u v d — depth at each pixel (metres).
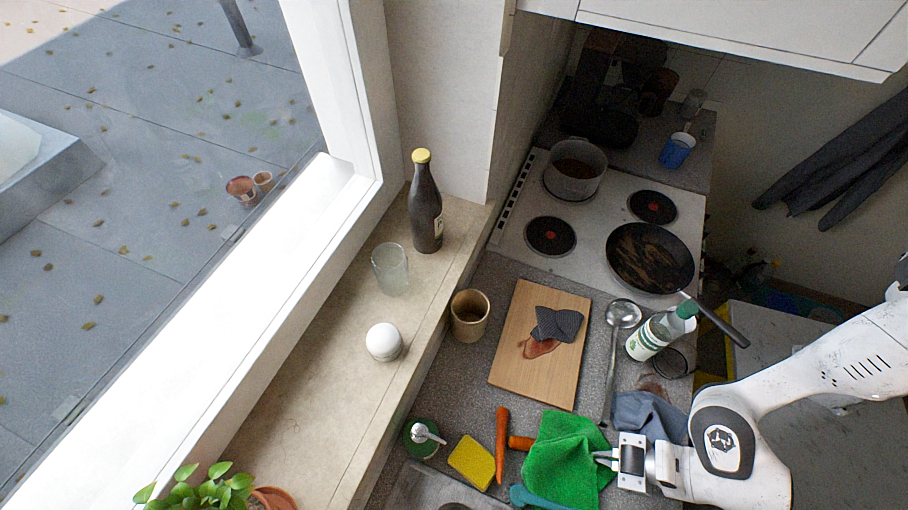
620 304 0.996
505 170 1.029
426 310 0.772
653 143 1.381
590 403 0.893
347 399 0.677
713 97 1.449
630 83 1.209
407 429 0.755
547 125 1.426
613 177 1.301
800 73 1.296
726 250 2.002
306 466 0.620
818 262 1.843
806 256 1.842
